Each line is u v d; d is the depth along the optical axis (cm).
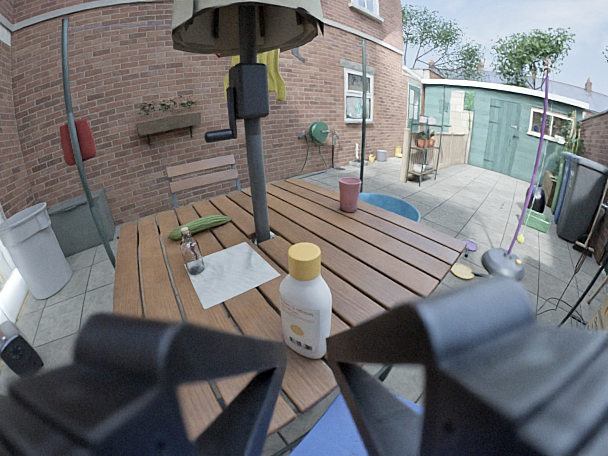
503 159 431.3
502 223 208.0
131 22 162.1
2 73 77.7
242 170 329.2
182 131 257.6
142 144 232.4
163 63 208.7
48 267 119.2
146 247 55.3
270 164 354.2
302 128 364.8
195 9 25.0
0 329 52.7
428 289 37.9
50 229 127.3
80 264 165.7
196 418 19.9
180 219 70.9
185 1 24.4
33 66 109.8
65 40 66.7
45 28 98.4
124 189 236.4
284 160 367.2
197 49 43.6
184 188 117.3
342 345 6.2
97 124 189.4
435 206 257.0
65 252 173.4
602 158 124.6
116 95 191.1
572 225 145.9
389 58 427.4
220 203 82.0
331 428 22.2
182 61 221.0
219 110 275.5
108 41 156.9
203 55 232.4
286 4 25.6
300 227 62.6
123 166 226.7
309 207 75.0
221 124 284.9
